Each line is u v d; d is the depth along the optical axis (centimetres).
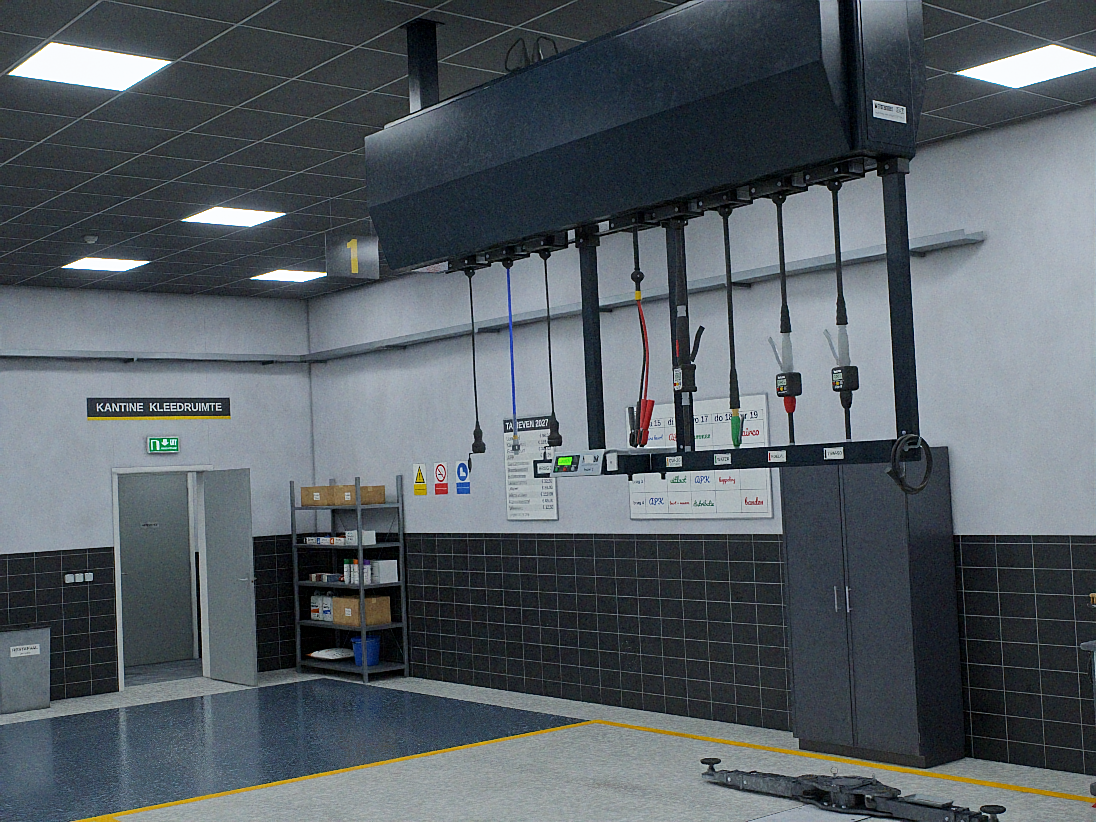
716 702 1047.7
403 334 1368.6
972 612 877.5
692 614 1066.3
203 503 1431.3
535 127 516.3
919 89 443.3
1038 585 842.2
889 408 925.9
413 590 1357.0
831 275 962.3
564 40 650.0
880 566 872.6
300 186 939.4
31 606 1304.3
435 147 565.6
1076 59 717.8
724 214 477.2
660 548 1092.7
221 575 1391.6
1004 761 860.9
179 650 1578.7
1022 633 850.7
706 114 452.3
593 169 498.7
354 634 1440.8
